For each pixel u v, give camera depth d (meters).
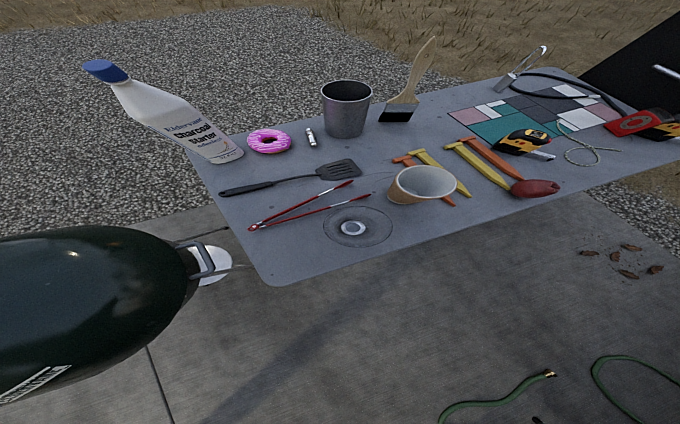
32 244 0.299
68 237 0.327
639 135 0.467
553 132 0.466
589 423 0.795
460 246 1.069
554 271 1.023
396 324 0.923
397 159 0.417
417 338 0.902
